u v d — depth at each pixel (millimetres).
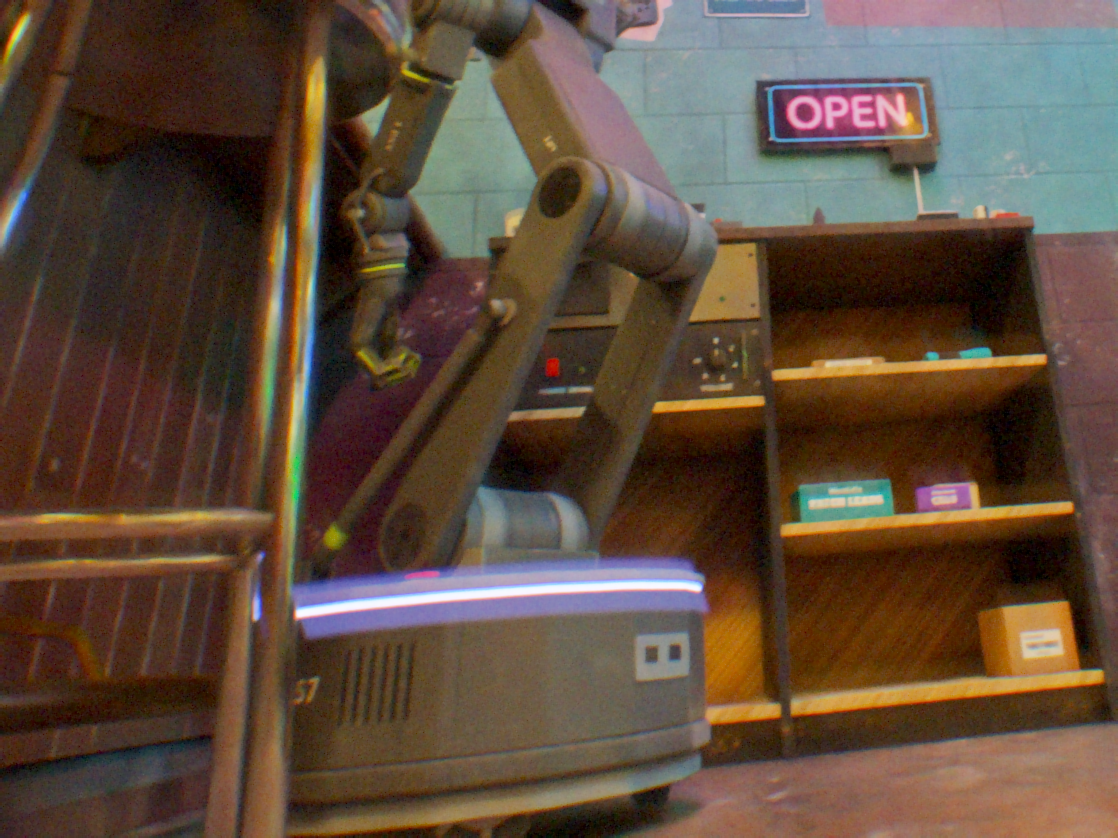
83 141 1457
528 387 1860
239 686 829
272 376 922
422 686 1010
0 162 1281
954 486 1920
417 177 1364
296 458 701
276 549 669
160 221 1662
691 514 2243
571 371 1882
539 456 2151
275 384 725
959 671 2158
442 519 1178
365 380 2309
